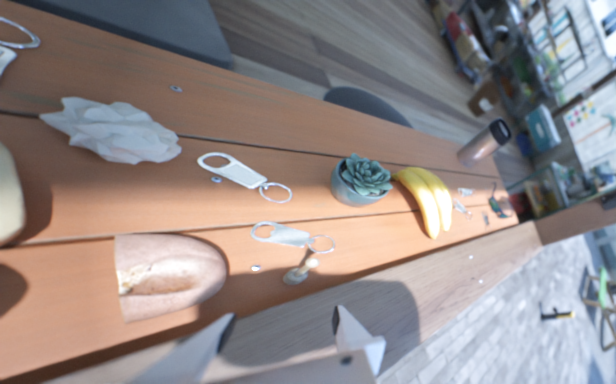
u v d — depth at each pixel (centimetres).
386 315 32.4
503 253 66.3
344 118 41.5
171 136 22.3
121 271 17.5
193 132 25.2
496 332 186.8
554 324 290.5
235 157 27.5
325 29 139.8
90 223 18.8
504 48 363.9
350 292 29.5
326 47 136.4
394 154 48.8
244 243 25.8
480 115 289.9
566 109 393.4
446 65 264.6
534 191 284.0
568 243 487.9
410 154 52.9
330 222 34.0
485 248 59.2
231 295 23.8
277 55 111.6
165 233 21.9
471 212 66.7
